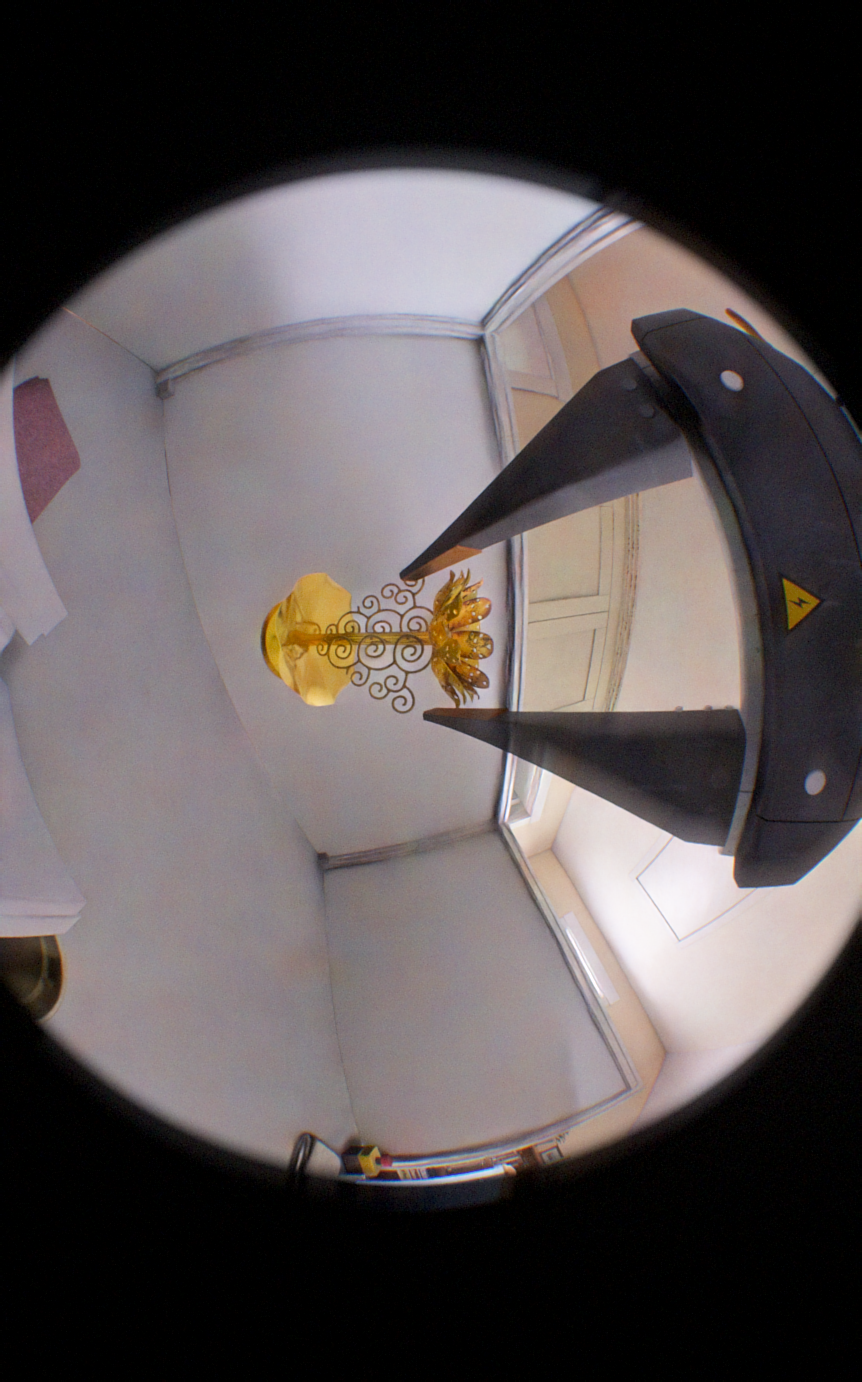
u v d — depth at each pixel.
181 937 0.181
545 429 0.062
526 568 0.493
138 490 0.247
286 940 0.397
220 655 0.477
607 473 0.055
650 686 1.195
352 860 0.785
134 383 0.153
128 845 0.178
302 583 0.166
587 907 1.787
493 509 0.087
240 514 0.383
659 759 0.055
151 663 0.295
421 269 0.131
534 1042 0.264
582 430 0.053
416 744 0.658
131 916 0.135
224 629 0.459
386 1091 0.186
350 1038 0.321
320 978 0.430
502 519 0.086
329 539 0.436
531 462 0.070
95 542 0.184
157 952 0.136
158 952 0.138
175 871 0.231
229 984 0.199
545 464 0.066
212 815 0.355
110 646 0.219
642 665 1.231
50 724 0.124
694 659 0.904
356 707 0.584
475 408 0.370
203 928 0.224
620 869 1.439
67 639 0.154
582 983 0.356
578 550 0.707
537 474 0.069
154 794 0.248
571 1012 0.308
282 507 0.396
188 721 0.361
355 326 0.243
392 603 0.506
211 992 0.162
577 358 0.706
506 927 0.565
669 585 0.959
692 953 0.637
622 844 1.444
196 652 0.417
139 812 0.213
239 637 0.472
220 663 0.484
